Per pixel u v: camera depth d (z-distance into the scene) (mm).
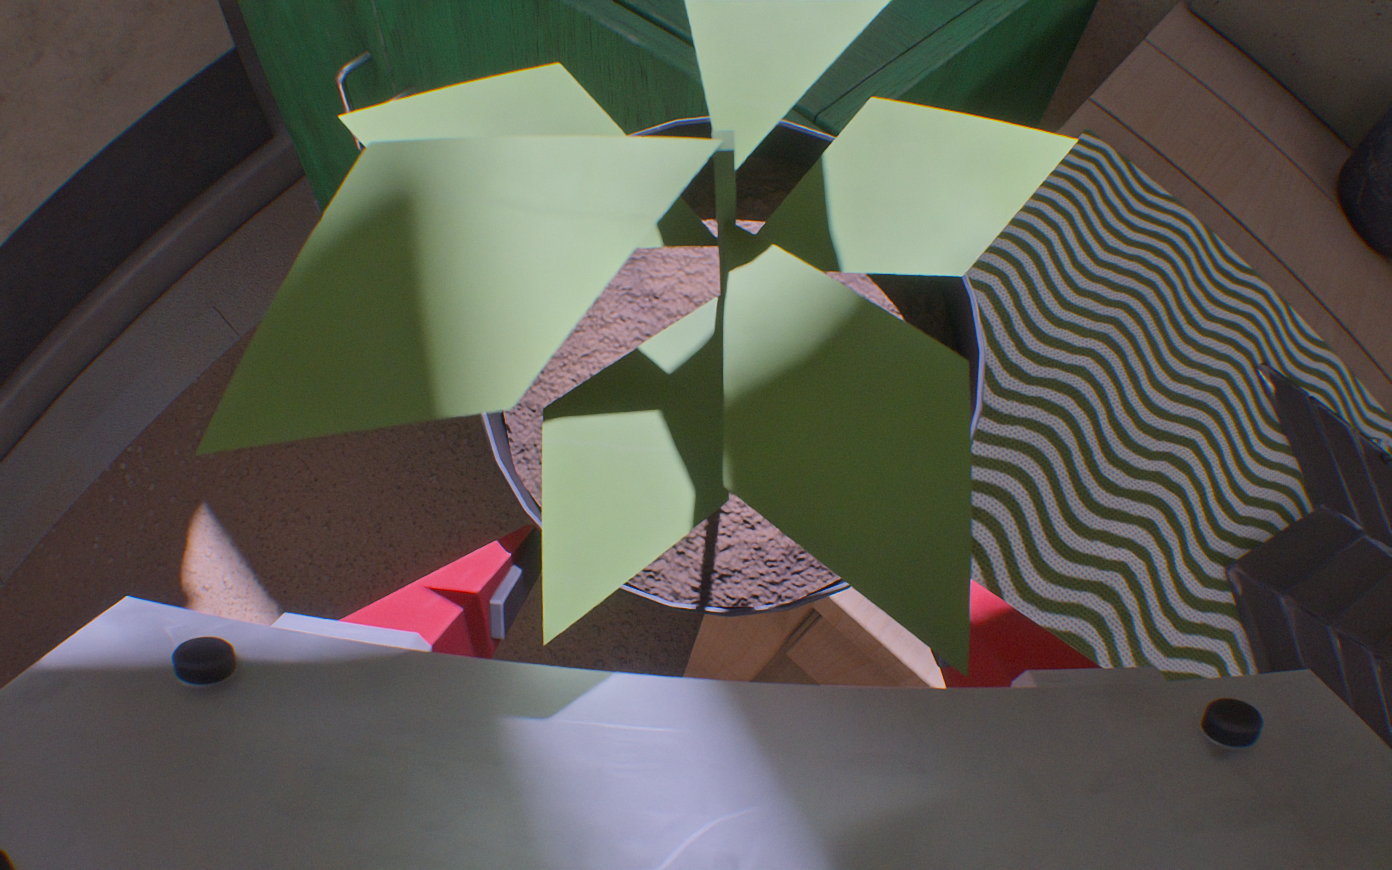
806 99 365
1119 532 318
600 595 80
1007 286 364
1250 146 432
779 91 58
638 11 391
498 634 120
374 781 52
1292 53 443
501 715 63
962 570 58
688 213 72
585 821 51
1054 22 500
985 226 74
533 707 64
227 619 72
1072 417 339
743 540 131
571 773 56
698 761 58
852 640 319
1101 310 363
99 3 823
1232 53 478
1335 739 54
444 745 58
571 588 80
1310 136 450
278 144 1303
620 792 54
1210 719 58
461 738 59
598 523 81
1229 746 56
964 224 74
